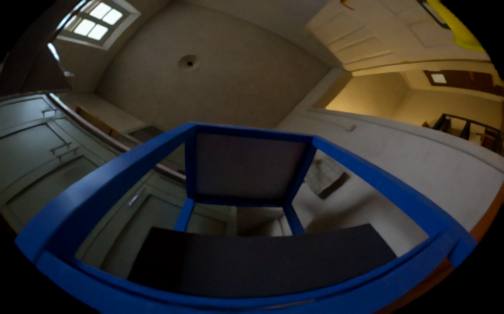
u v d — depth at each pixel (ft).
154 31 5.252
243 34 5.825
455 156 0.807
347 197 2.128
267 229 2.894
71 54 2.740
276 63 6.589
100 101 6.185
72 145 1.489
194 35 5.675
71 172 1.186
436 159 1.099
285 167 1.973
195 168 1.870
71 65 3.275
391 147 1.964
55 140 1.267
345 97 8.031
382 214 1.386
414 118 6.811
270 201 2.161
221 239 0.472
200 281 0.251
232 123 7.793
